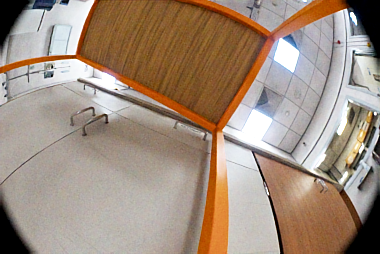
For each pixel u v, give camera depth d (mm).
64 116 276
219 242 103
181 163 316
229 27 325
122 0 321
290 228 164
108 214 135
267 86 2062
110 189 178
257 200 256
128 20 372
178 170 289
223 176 226
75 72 2159
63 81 1878
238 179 320
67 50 1518
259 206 237
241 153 469
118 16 366
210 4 277
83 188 148
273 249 118
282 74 1860
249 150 519
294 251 93
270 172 399
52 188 103
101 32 412
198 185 264
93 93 516
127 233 121
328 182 452
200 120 462
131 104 547
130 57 447
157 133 406
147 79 473
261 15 1449
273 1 1158
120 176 213
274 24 1451
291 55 1618
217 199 169
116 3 330
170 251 116
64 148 190
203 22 337
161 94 481
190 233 155
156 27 375
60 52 1349
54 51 1165
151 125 439
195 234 155
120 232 118
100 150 246
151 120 473
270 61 1837
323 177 464
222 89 426
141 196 194
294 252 90
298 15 102
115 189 183
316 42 1192
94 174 186
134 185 209
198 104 470
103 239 93
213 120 481
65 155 178
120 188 190
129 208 162
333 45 914
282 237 143
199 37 366
